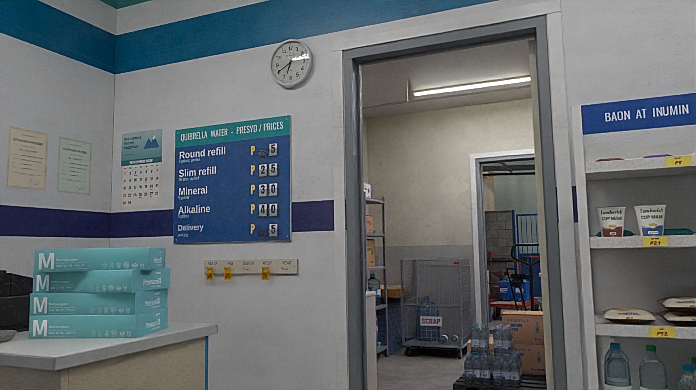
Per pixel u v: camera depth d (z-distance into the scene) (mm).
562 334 2127
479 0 2383
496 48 4643
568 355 2105
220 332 2763
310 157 2648
